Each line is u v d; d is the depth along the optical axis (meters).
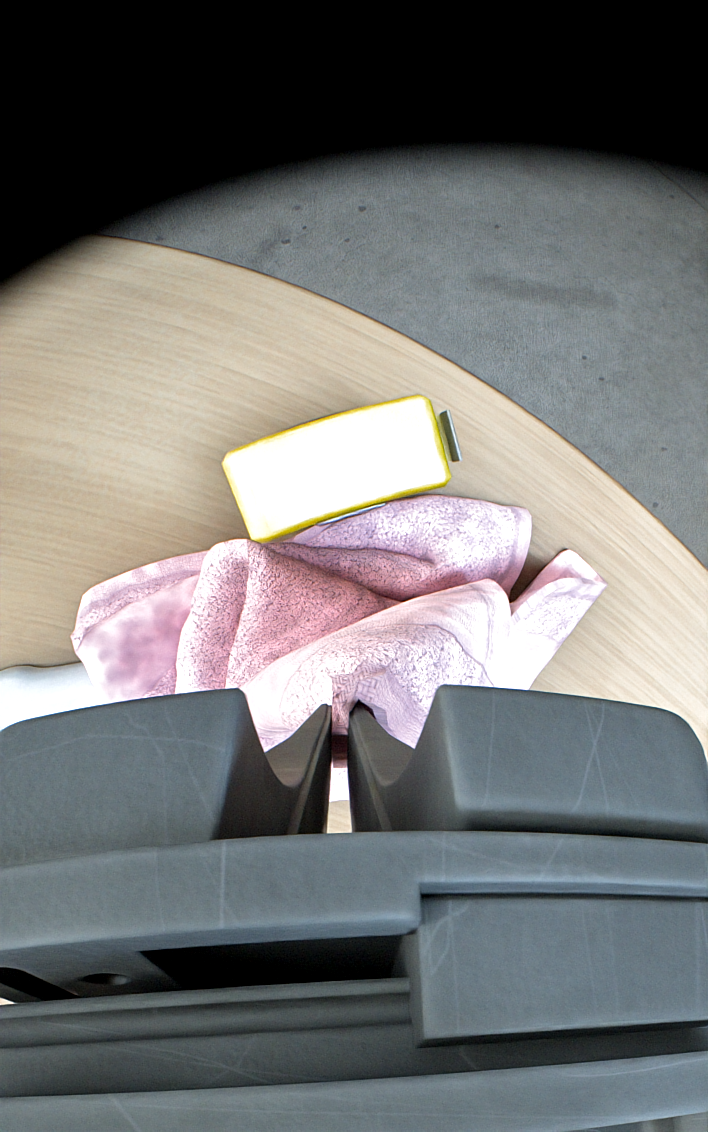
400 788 0.055
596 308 0.476
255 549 0.163
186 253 0.062
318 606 0.191
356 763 0.100
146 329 0.088
